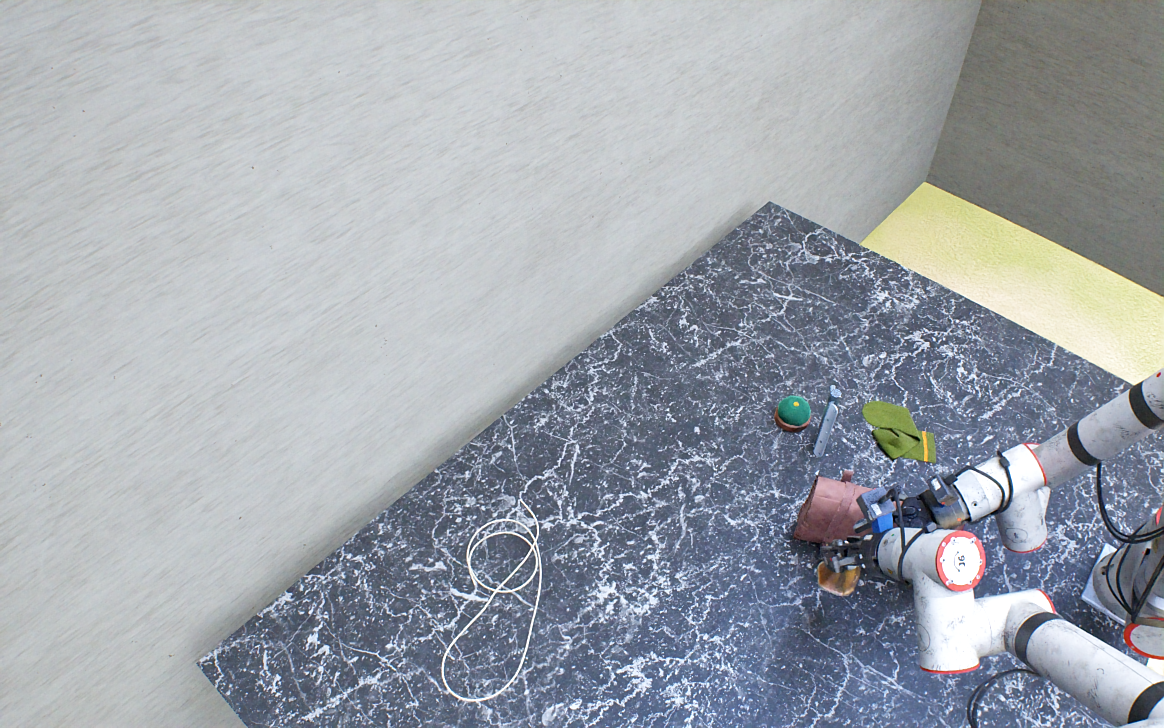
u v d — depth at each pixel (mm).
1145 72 2773
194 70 897
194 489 1229
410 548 1488
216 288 1081
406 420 1576
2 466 941
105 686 1270
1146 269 3188
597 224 1747
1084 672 848
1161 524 1097
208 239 1032
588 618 1399
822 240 2142
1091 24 2817
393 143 1197
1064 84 3021
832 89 2346
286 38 969
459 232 1418
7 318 861
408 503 1557
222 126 964
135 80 847
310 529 1510
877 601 1424
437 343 1530
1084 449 1234
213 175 990
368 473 1566
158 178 932
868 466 1632
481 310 1584
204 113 936
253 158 1024
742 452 1654
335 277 1245
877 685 1315
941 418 1722
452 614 1399
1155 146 2896
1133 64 2788
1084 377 1812
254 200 1058
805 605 1419
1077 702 1282
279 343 1223
